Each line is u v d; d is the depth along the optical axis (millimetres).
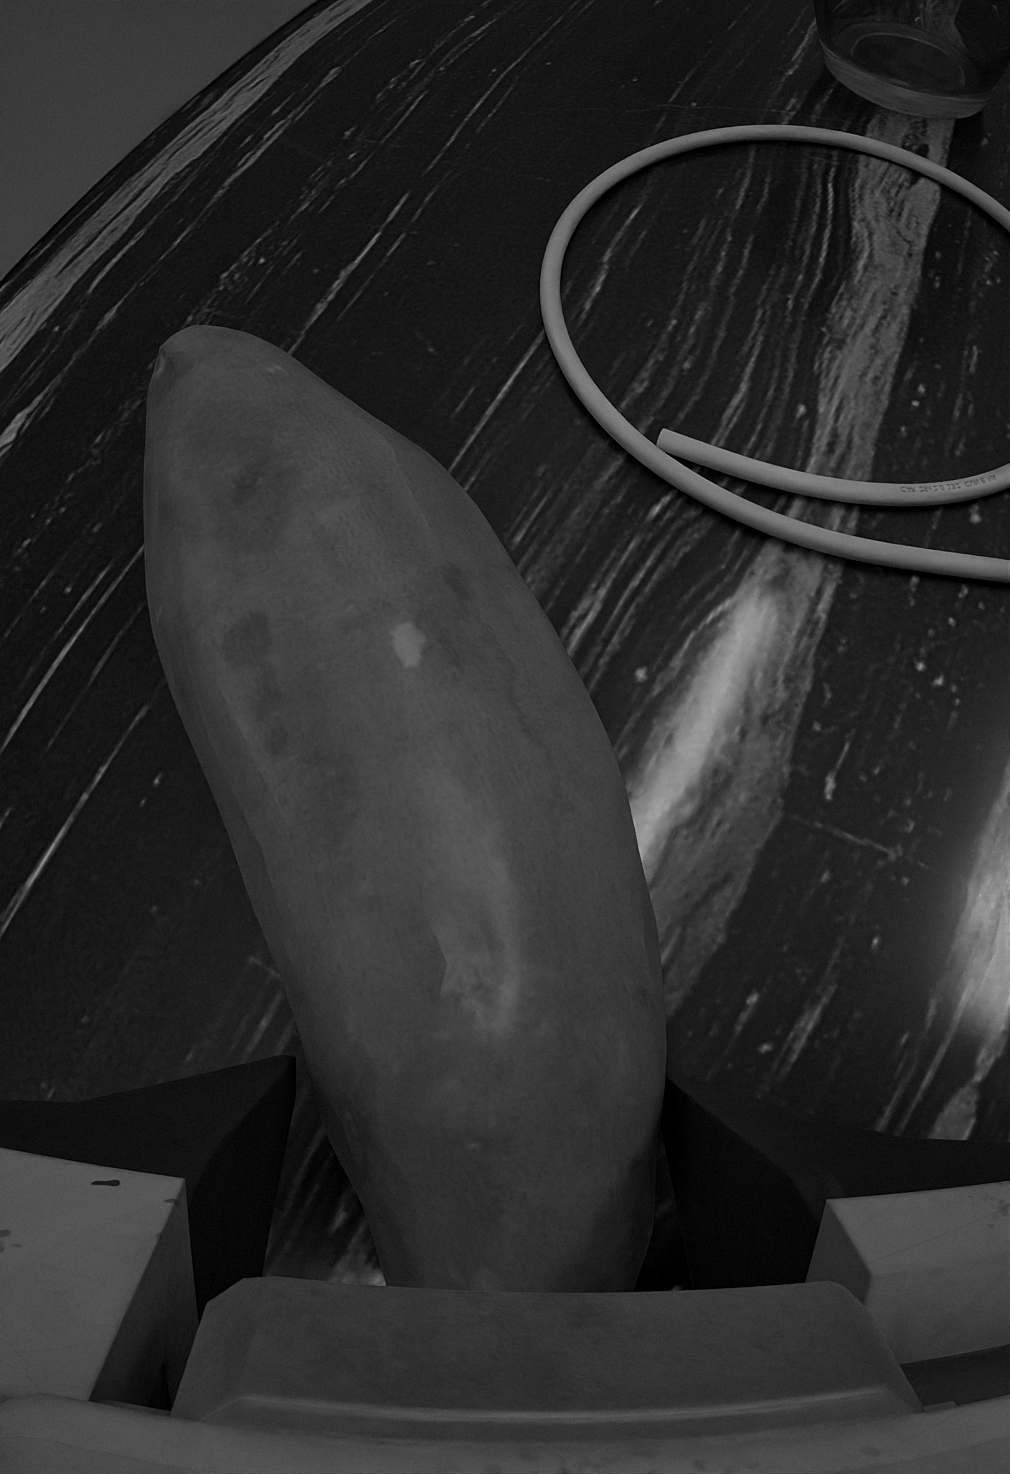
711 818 174
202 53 257
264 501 144
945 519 189
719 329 210
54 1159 70
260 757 133
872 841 169
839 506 192
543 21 264
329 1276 153
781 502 194
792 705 179
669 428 202
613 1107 115
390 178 239
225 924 176
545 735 131
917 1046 157
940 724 175
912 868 167
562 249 218
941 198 222
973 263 213
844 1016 160
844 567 188
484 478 202
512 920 116
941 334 206
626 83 247
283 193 241
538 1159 110
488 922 116
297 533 142
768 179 228
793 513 193
